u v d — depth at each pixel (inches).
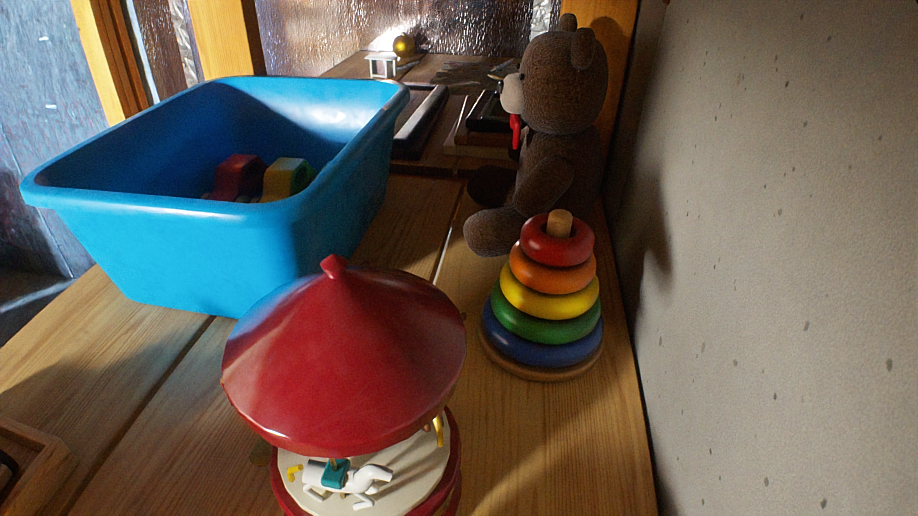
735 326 9.33
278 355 7.57
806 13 7.32
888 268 5.20
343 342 7.49
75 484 11.67
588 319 14.51
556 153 18.65
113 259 16.04
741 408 8.59
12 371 14.81
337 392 7.23
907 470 4.26
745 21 9.84
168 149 21.05
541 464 12.76
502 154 29.32
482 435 13.52
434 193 25.87
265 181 22.21
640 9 20.64
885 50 5.27
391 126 22.20
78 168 16.45
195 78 62.88
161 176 20.66
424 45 55.32
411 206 24.64
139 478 12.02
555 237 13.83
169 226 14.10
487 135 29.34
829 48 6.67
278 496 10.00
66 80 66.26
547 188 17.94
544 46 16.91
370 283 8.18
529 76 17.37
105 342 16.22
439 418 9.94
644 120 18.61
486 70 48.71
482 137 29.24
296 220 13.01
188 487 11.93
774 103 8.47
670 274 13.76
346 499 9.66
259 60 25.87
